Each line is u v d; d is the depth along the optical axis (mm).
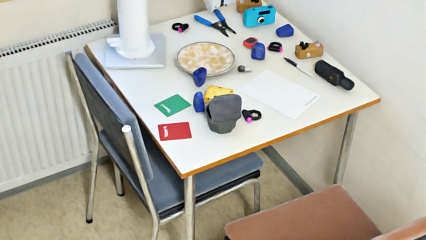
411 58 1778
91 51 2068
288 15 2277
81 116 2363
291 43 2123
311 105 1869
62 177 2621
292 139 2543
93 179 2305
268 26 2202
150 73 1974
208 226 2447
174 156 1690
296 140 2517
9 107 2175
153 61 2002
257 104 1867
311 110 1852
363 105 1886
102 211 2493
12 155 2310
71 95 2279
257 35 2156
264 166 2709
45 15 2139
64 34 2169
